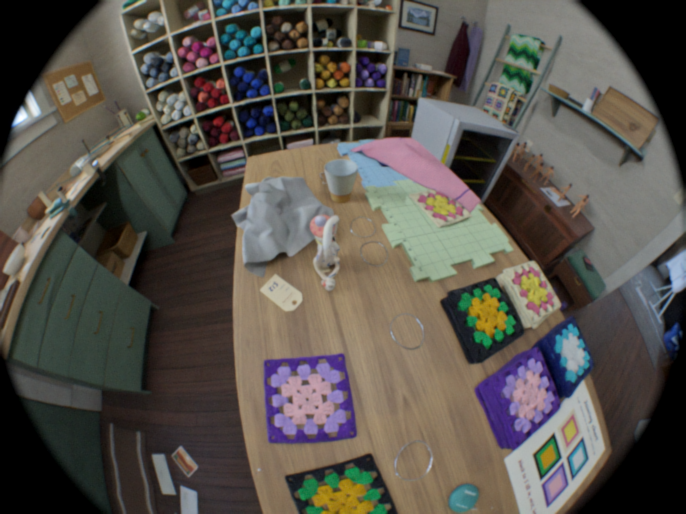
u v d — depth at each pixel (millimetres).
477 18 1029
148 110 1124
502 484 148
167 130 1247
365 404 255
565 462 129
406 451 210
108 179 805
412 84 1523
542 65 831
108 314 642
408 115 1817
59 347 317
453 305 312
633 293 997
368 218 477
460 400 248
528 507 101
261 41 1100
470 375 270
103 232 1028
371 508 155
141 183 1018
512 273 343
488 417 221
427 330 320
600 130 640
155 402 738
